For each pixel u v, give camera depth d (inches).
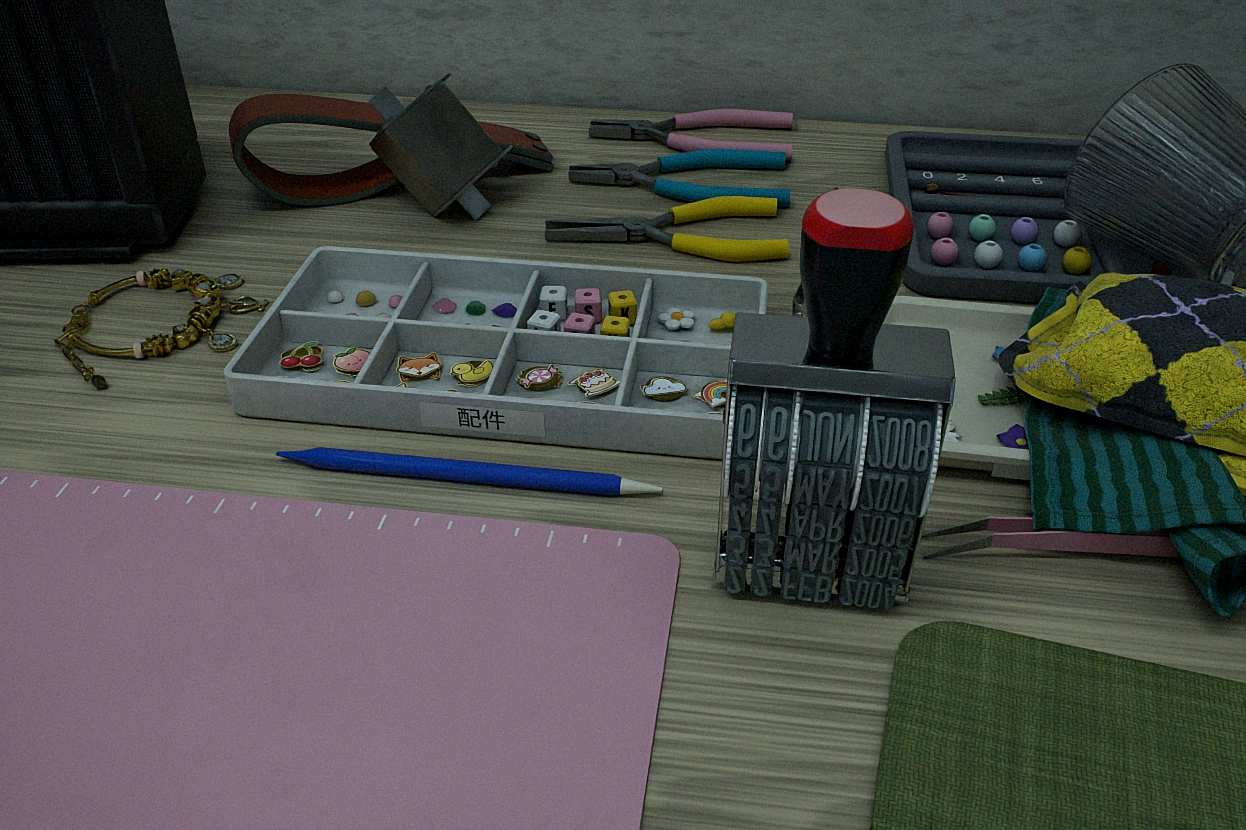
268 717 13.46
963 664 14.09
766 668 14.15
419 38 28.44
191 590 15.11
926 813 12.41
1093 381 16.70
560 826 12.31
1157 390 16.16
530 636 14.48
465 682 13.89
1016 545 15.54
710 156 25.55
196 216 23.83
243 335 20.18
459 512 16.45
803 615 14.87
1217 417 15.80
